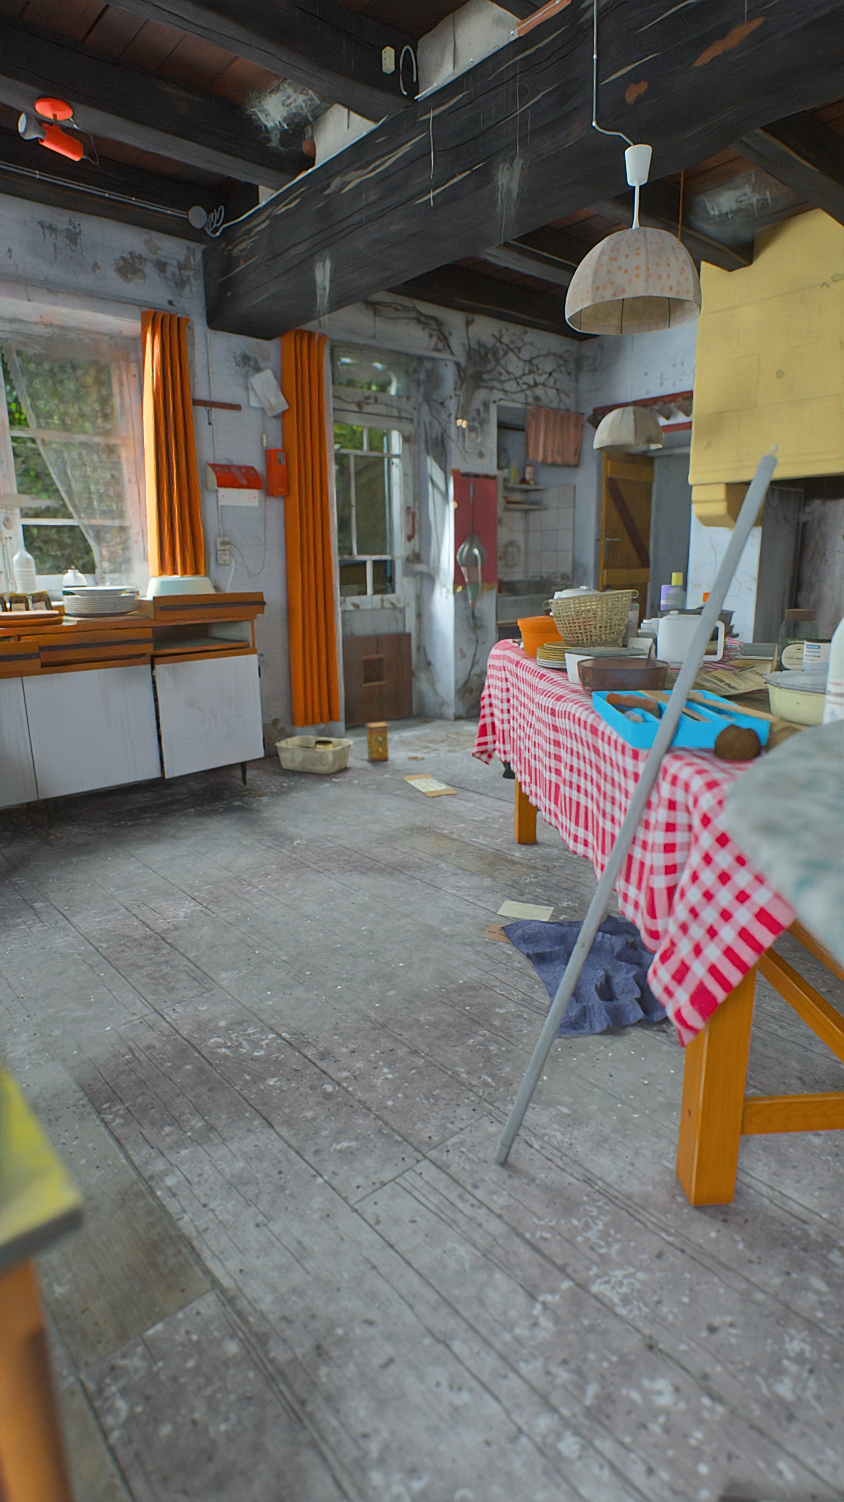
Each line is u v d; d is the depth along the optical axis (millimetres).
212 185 3564
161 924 2406
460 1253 1235
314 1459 944
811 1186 1352
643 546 6043
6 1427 485
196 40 2564
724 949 1064
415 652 5540
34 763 3181
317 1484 917
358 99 2591
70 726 3250
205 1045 1791
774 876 544
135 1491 910
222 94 2863
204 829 3281
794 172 3139
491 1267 1208
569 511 5924
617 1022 1835
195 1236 1273
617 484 5685
